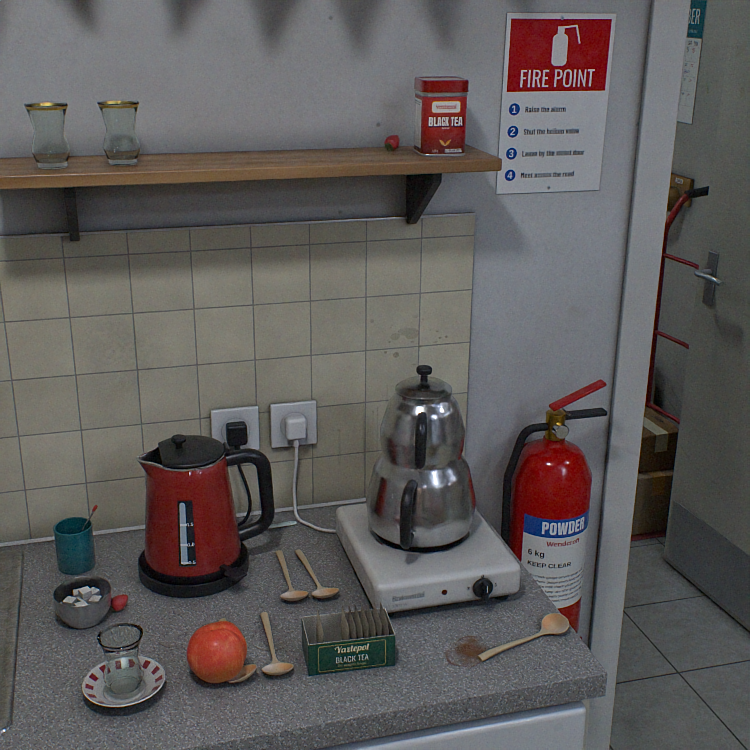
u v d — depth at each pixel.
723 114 2.975
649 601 3.282
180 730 1.363
